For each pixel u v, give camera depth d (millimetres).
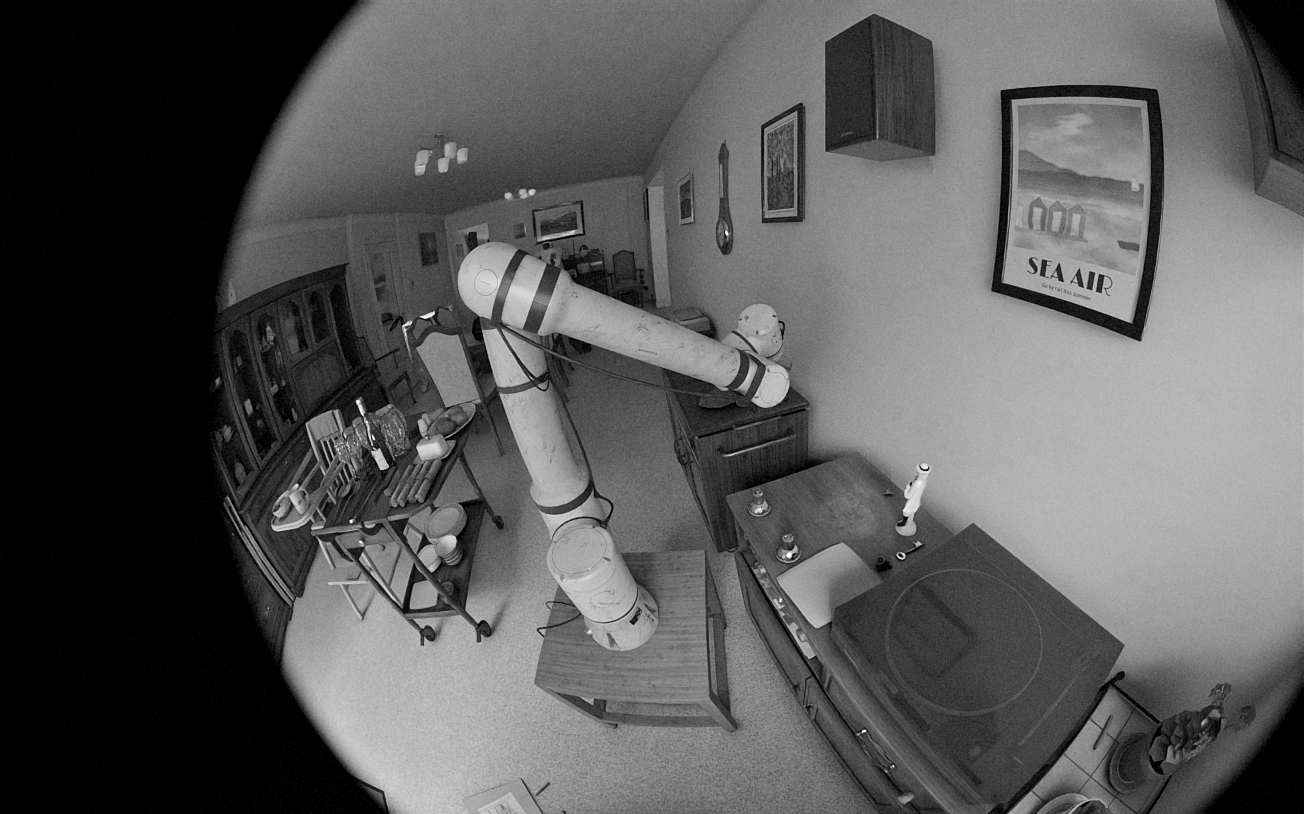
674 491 1819
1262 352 172
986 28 372
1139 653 334
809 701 682
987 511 718
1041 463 578
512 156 2421
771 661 1009
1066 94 313
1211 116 124
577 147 2868
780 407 1209
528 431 570
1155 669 285
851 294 1021
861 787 523
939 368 784
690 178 2307
